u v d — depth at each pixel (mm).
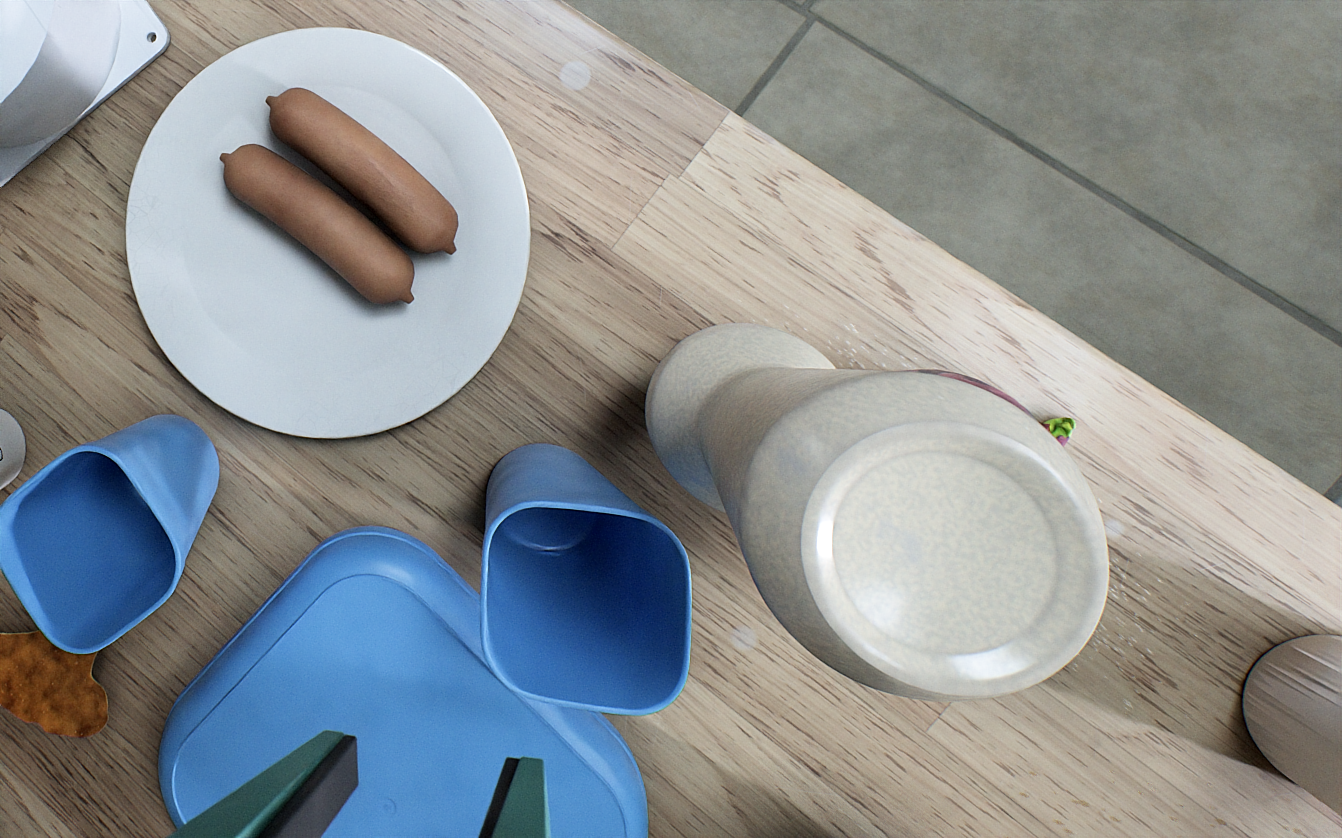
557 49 365
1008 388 324
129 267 382
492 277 353
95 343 402
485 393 364
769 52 1180
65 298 406
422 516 367
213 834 83
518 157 366
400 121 369
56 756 396
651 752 344
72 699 384
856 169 1151
